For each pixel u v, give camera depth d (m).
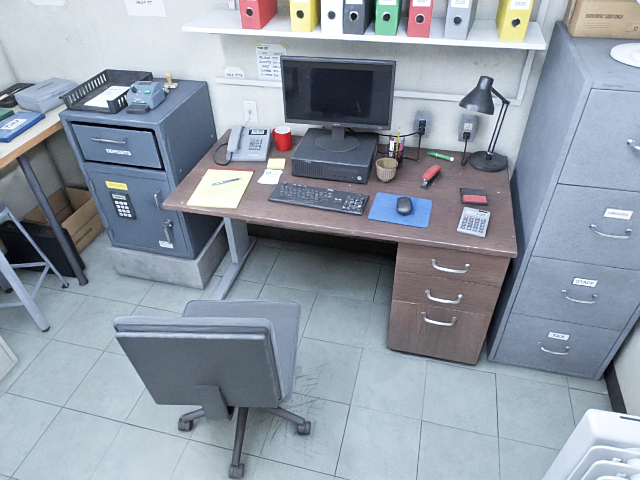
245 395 1.404
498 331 1.996
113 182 2.212
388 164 1.998
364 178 1.953
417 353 2.133
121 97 2.017
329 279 2.572
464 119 2.035
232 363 1.271
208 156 2.203
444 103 2.058
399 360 2.148
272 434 1.888
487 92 1.705
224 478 1.759
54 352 2.235
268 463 1.798
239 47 2.133
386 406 1.971
